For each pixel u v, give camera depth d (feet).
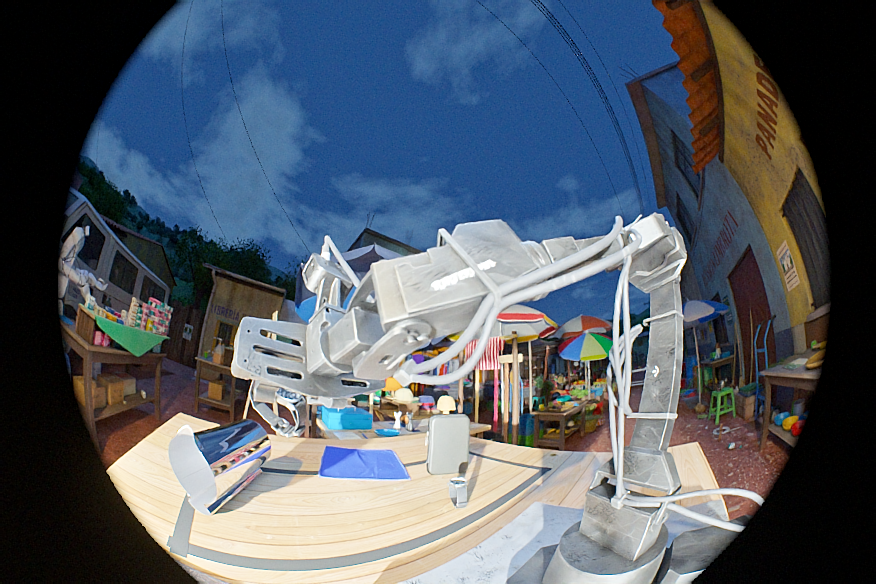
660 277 0.677
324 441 1.998
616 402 0.560
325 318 0.540
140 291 4.629
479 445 2.458
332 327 0.517
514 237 0.534
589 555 0.232
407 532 0.726
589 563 0.197
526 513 0.825
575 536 0.354
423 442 2.553
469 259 0.449
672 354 0.492
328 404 0.631
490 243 0.510
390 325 0.386
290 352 0.493
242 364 0.357
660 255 0.647
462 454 1.668
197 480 0.353
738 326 4.828
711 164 4.249
